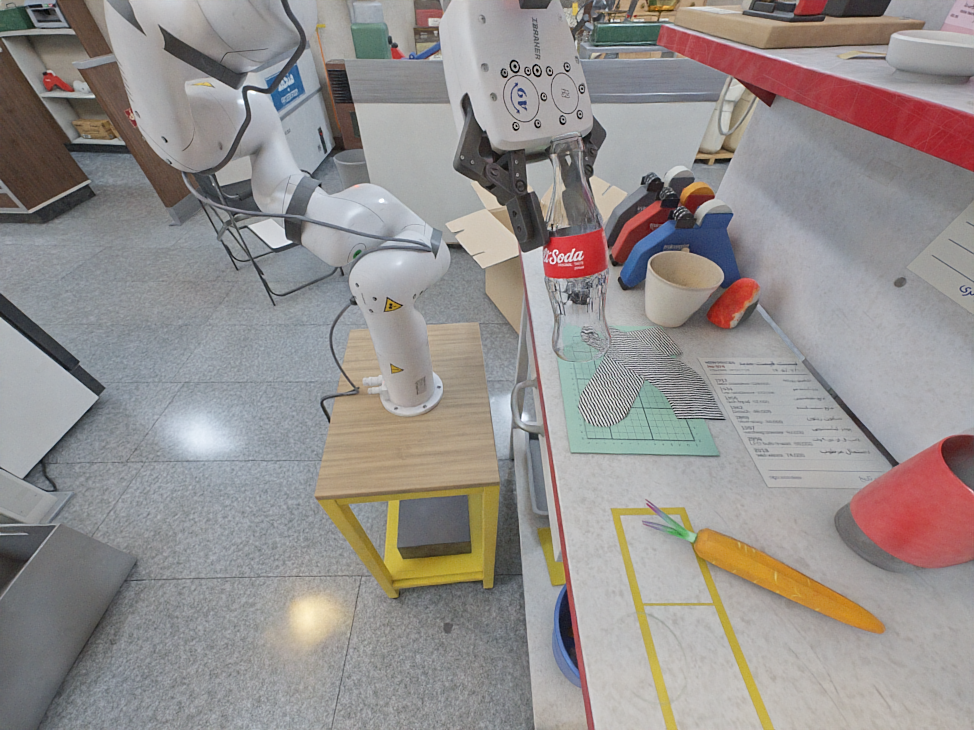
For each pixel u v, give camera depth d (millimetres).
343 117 3546
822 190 541
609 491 425
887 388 457
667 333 611
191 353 1867
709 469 444
